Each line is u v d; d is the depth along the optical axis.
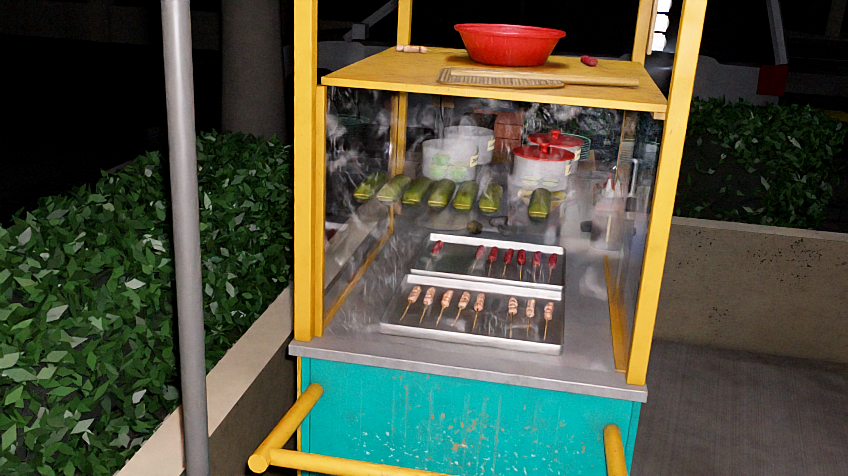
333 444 1.566
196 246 1.153
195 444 1.253
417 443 1.531
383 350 1.493
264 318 2.310
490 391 1.468
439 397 1.490
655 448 2.766
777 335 3.482
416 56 1.745
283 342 2.176
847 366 3.439
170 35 1.045
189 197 1.123
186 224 1.133
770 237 3.352
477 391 1.472
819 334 3.448
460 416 1.496
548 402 1.454
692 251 3.429
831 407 3.099
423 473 1.225
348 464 1.239
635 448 2.759
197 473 1.271
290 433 1.345
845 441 2.874
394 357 1.469
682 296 3.500
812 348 3.473
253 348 2.132
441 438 1.518
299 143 1.383
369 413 1.528
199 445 1.256
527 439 1.486
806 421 2.990
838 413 3.059
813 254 3.343
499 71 1.455
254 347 2.138
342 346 1.499
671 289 3.499
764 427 2.934
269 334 2.215
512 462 1.508
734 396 3.140
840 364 3.453
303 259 1.453
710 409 3.035
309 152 1.385
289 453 1.255
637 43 2.029
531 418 1.471
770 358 3.472
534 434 1.480
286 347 2.208
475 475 1.531
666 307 3.529
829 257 3.336
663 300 3.521
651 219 1.321
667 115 1.264
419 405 1.503
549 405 1.456
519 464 1.507
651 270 1.346
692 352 3.487
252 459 1.241
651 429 2.880
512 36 1.600
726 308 3.483
